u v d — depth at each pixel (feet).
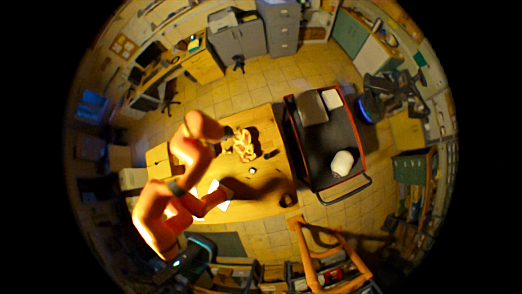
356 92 4.933
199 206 1.658
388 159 4.275
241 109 5.665
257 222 5.006
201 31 3.891
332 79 5.197
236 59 4.979
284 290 2.783
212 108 5.908
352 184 4.561
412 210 2.059
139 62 3.262
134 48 2.546
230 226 5.147
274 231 4.848
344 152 2.076
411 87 1.312
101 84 2.263
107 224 3.445
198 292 2.163
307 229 4.640
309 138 2.556
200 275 3.367
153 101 4.289
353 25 2.915
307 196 4.843
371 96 3.186
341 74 5.146
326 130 2.517
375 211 4.082
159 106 6.323
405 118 2.960
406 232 2.090
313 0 2.534
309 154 2.522
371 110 3.817
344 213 4.447
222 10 3.054
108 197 8.117
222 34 3.755
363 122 4.490
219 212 2.597
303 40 5.379
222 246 5.059
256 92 5.659
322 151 2.486
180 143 0.923
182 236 5.444
